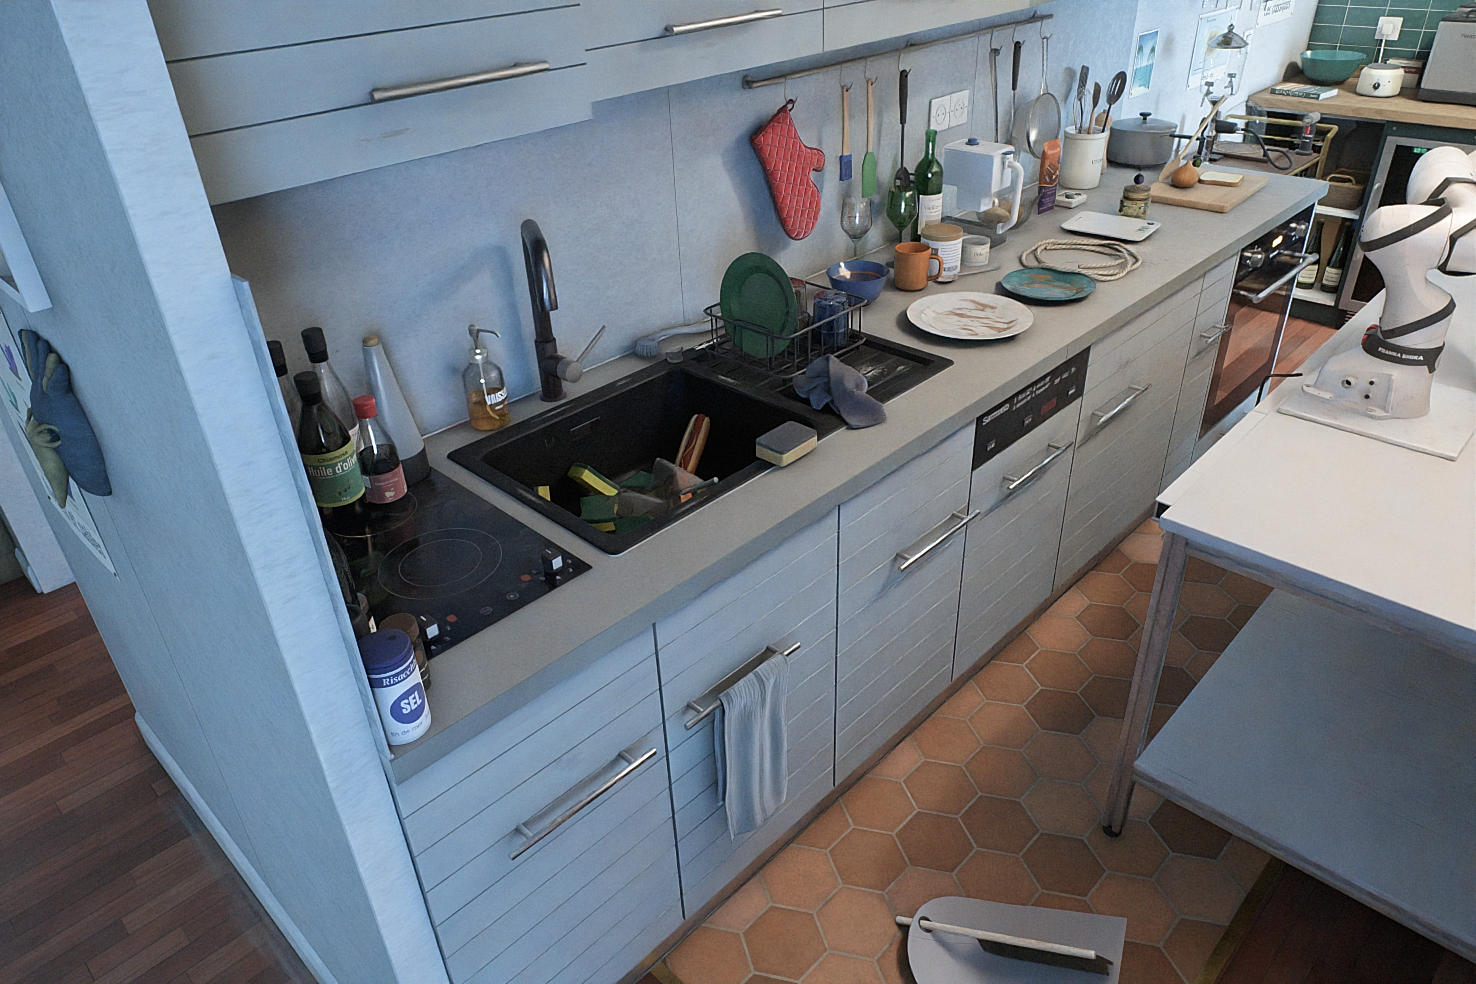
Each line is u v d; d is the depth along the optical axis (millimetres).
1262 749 2013
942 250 2432
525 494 1657
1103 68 3190
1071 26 2969
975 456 2014
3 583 3074
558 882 1510
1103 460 2526
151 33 782
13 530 2901
